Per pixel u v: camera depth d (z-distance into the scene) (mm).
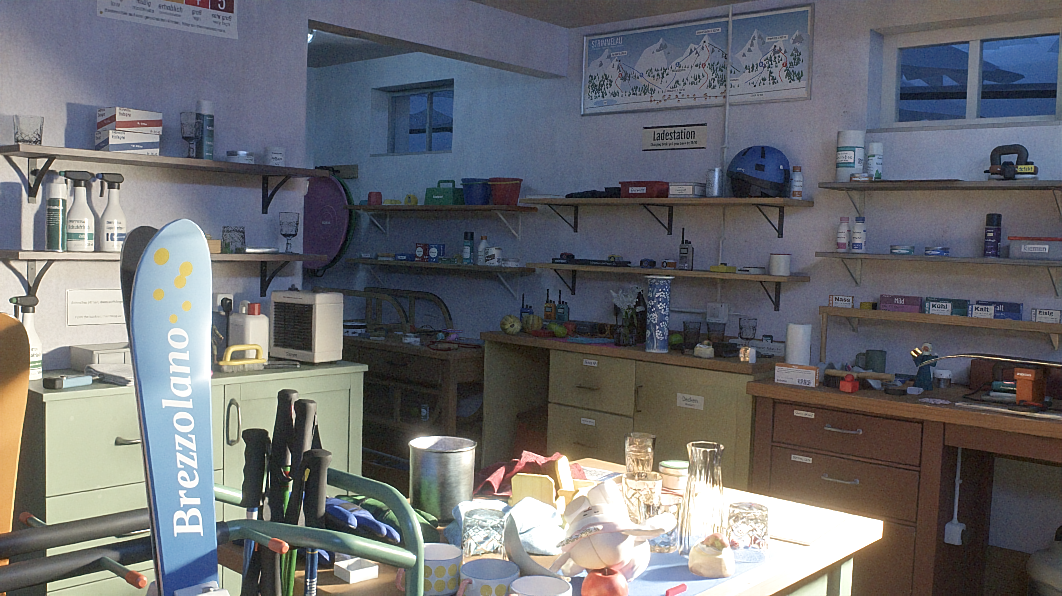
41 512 2633
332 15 3718
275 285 3612
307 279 6159
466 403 5270
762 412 3453
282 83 3576
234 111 3439
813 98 3907
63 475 2646
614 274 4591
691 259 4175
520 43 4496
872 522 2055
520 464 2181
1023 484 3410
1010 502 3440
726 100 4148
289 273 3654
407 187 5548
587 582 1492
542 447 4496
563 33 4713
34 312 2800
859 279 3792
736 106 4140
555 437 4249
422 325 5490
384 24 3906
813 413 3327
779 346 3910
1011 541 3440
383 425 5035
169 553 1138
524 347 4728
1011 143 3412
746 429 3626
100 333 3133
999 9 3425
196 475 1174
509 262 4851
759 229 4083
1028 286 3386
